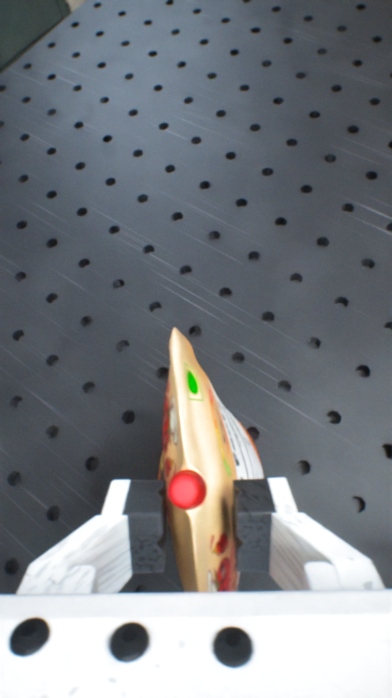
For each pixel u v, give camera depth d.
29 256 0.487
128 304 0.448
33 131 0.567
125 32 0.626
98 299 0.454
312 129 0.511
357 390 0.386
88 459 0.393
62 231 0.496
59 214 0.506
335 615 0.068
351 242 0.446
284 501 0.109
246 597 0.072
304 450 0.371
